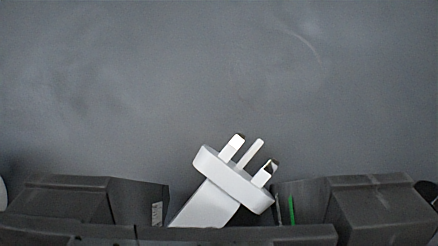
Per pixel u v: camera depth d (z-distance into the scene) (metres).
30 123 0.178
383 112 0.189
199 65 0.190
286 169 0.179
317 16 0.200
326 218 0.074
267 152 0.181
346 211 0.064
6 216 0.053
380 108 0.189
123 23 0.193
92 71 0.186
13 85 0.182
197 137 0.181
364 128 0.186
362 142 0.184
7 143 0.174
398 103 0.191
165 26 0.194
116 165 0.175
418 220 0.059
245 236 0.053
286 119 0.185
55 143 0.176
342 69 0.193
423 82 0.195
